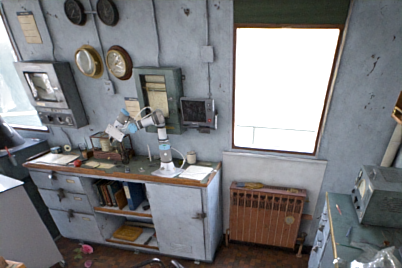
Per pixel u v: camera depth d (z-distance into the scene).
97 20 1.896
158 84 1.979
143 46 1.934
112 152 2.359
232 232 2.686
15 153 2.311
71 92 2.181
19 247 2.168
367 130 1.962
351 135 2.007
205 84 2.003
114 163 2.290
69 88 2.156
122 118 1.941
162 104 2.066
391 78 1.742
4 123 2.299
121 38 1.933
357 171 2.168
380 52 1.673
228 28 1.761
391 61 1.689
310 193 2.375
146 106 2.138
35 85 2.185
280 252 2.831
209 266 2.640
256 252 2.825
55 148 2.471
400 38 1.613
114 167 2.250
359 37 1.650
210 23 1.765
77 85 2.219
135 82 1.948
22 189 2.058
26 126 2.620
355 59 1.720
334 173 2.220
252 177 2.400
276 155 2.230
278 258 2.752
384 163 2.014
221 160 2.367
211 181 2.143
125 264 2.644
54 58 2.073
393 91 1.783
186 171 2.175
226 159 2.343
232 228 2.653
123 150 2.429
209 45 1.842
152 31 1.864
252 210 2.466
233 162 2.347
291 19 1.645
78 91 2.250
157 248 2.650
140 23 1.851
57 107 2.193
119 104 2.243
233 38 1.784
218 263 2.677
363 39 1.652
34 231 2.236
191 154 2.278
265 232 2.595
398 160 1.952
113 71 2.038
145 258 2.721
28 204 2.129
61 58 2.112
